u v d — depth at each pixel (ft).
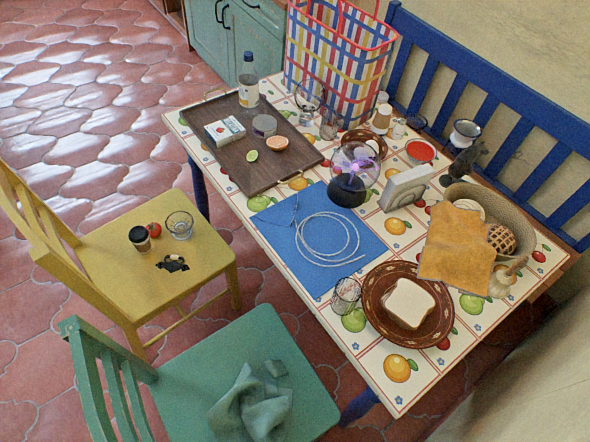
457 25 5.332
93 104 8.136
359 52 3.842
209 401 3.672
